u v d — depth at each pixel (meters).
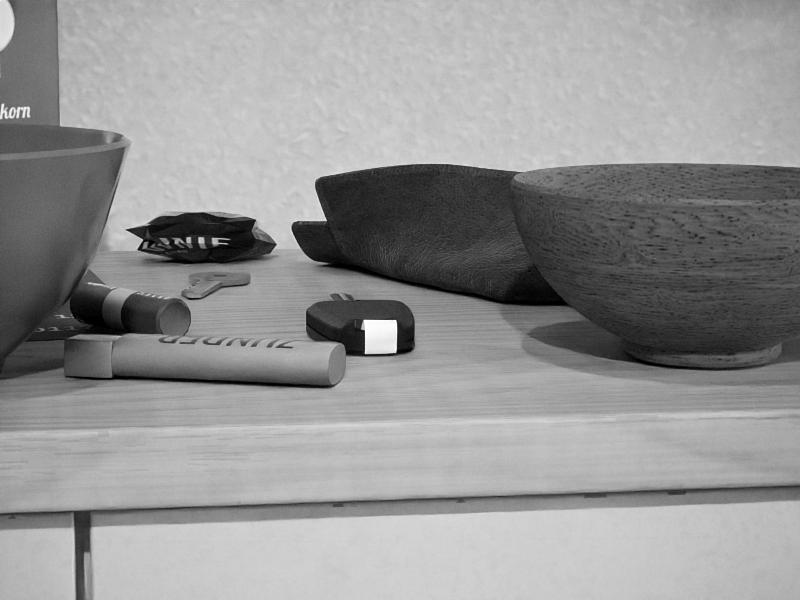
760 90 0.884
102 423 0.500
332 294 0.680
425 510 0.523
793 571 0.543
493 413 0.515
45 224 0.516
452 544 0.526
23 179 0.503
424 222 0.735
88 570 0.529
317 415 0.511
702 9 0.874
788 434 0.523
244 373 0.545
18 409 0.516
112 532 0.510
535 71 0.866
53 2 0.680
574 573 0.533
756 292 0.541
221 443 0.499
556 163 0.874
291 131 0.853
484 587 0.529
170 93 0.842
